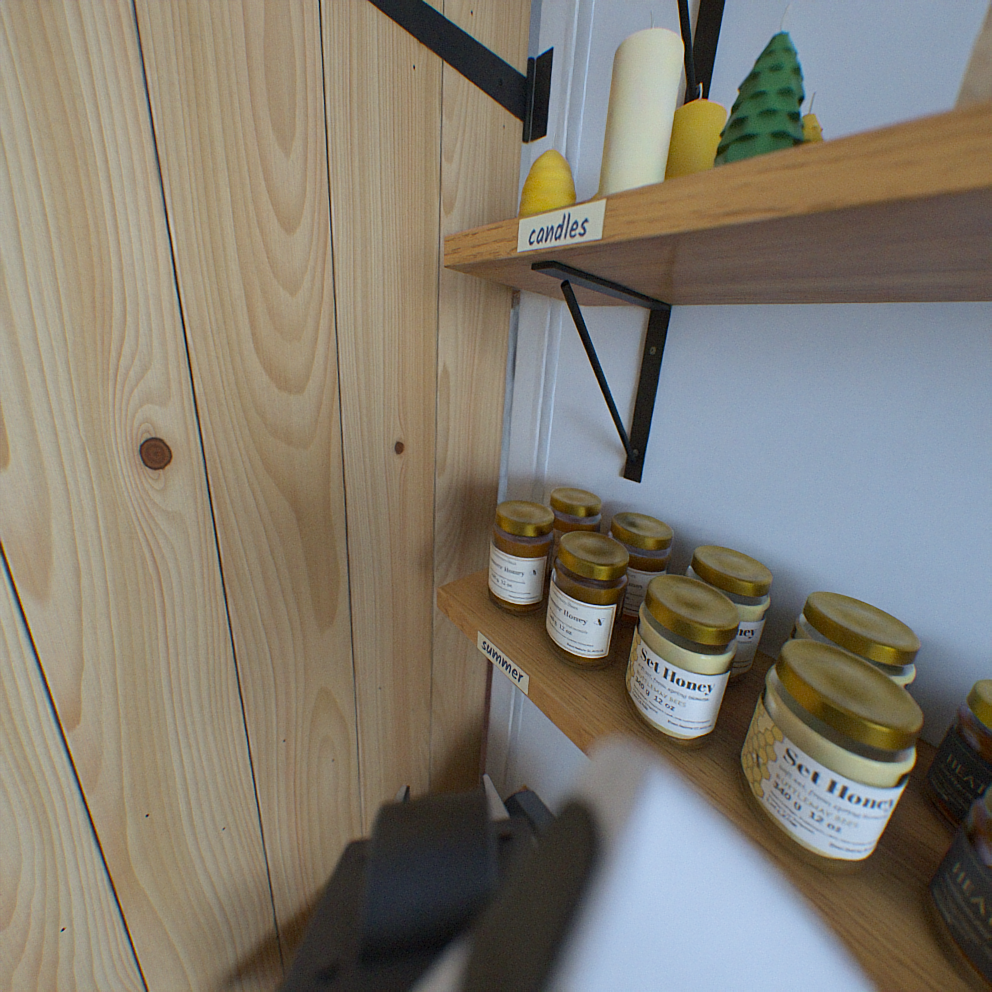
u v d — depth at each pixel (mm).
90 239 287
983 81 139
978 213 142
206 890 477
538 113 503
